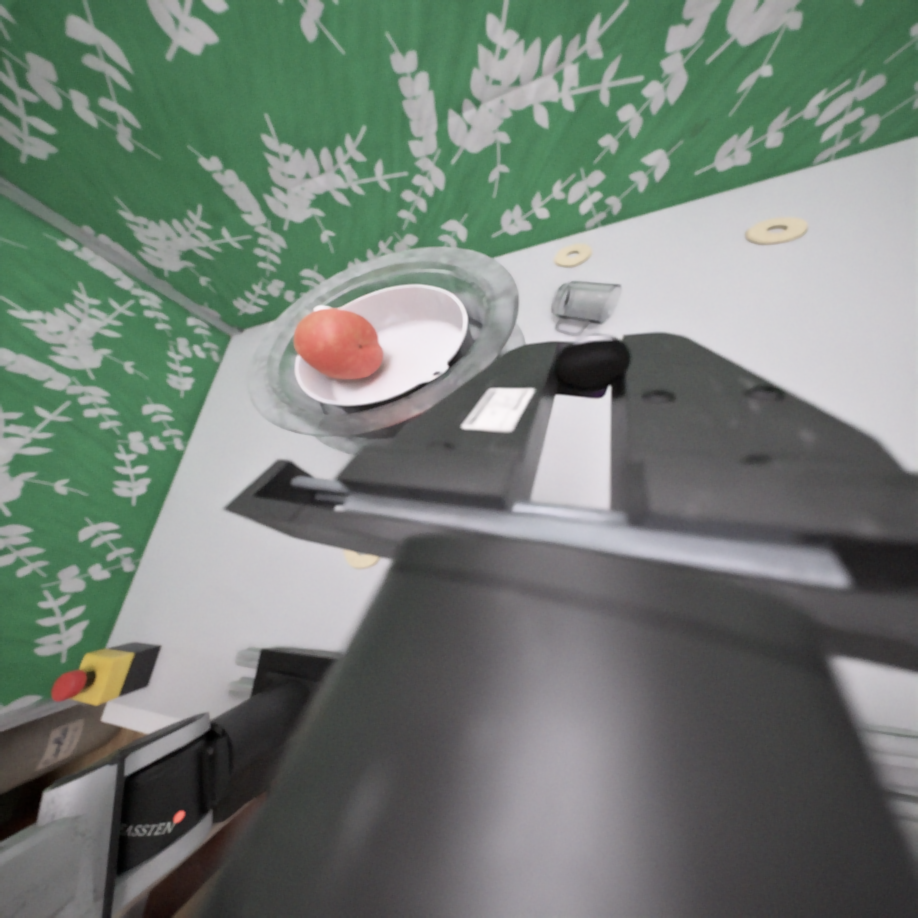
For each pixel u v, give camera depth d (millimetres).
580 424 385
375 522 53
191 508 547
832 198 403
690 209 470
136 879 178
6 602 398
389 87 352
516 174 438
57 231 492
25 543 419
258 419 591
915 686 224
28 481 429
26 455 431
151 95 356
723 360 68
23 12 299
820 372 325
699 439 52
